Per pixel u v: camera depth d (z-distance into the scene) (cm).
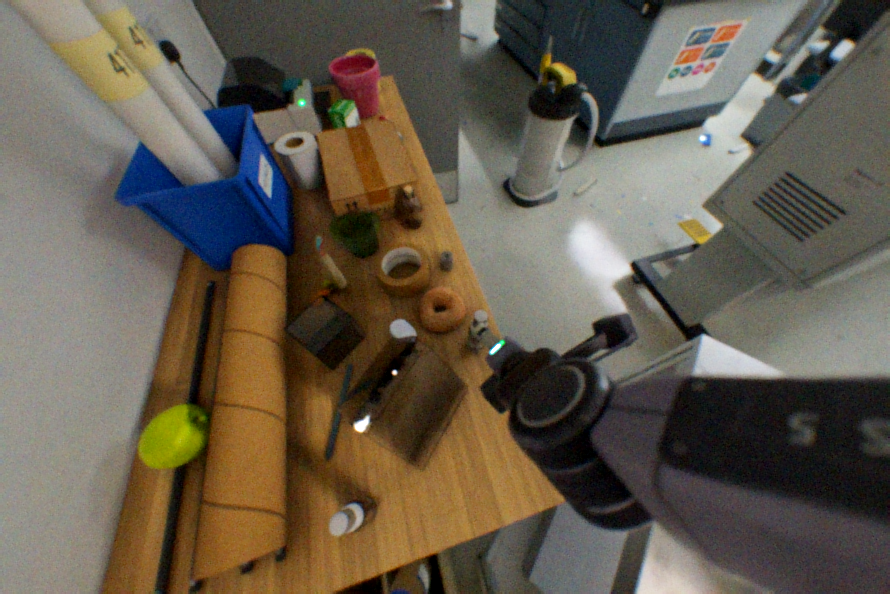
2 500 29.6
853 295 156.8
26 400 33.2
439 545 36.8
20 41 42.3
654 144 231.7
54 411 35.4
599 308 154.9
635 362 139.3
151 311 52.0
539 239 181.0
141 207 44.2
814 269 83.8
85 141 48.0
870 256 73.3
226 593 34.8
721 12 167.0
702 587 31.6
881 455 6.0
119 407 42.7
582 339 145.8
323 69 119.3
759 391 8.5
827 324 148.2
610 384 13.1
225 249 55.9
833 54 209.9
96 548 35.9
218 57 103.9
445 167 173.4
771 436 7.5
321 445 42.9
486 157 225.9
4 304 33.5
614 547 85.1
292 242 62.6
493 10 401.3
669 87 198.2
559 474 12.8
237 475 33.3
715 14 166.9
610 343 22.7
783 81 202.1
